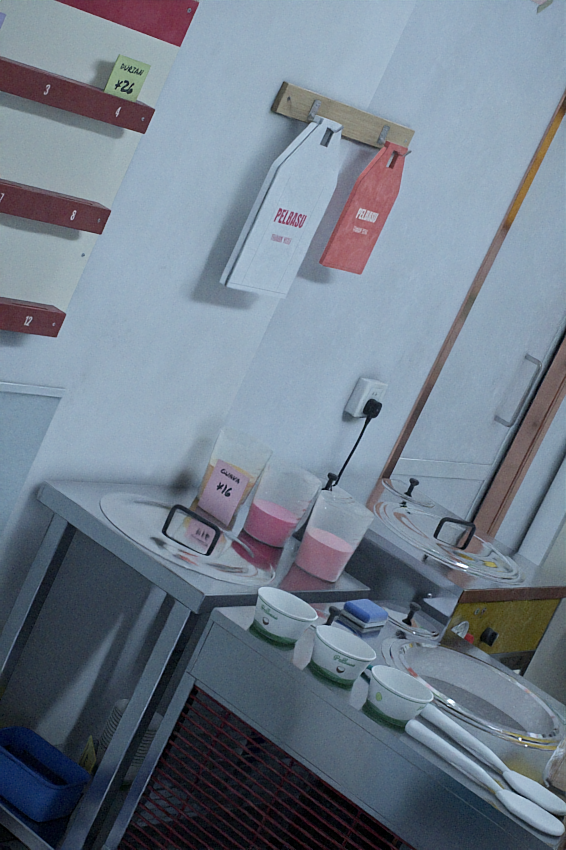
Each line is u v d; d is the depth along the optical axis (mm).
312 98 3602
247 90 3465
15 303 3202
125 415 3653
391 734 3117
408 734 3150
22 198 3075
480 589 3911
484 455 5094
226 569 3480
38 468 3525
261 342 3890
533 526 5321
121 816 3400
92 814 3458
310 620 3299
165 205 3442
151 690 3403
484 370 4860
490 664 3721
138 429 3708
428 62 3868
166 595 3978
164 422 3763
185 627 3380
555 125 4371
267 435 4077
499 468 5432
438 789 3065
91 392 3538
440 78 3930
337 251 3829
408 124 3921
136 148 3307
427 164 4049
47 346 3378
